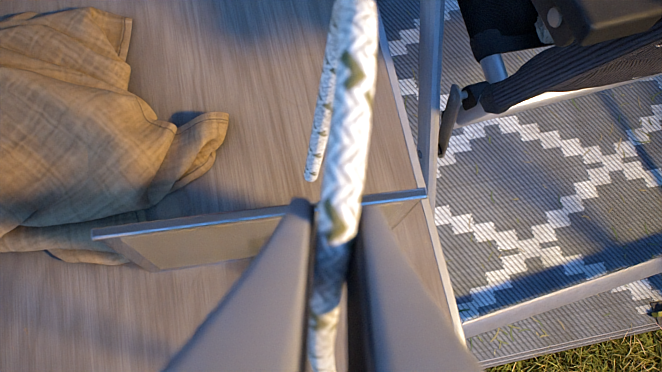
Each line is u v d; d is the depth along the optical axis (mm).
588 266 955
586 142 1031
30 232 373
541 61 415
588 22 271
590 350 915
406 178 432
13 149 384
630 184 1015
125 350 371
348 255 99
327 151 94
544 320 917
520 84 443
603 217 988
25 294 375
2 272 378
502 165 998
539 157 1010
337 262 99
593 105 1058
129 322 377
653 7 276
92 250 375
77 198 377
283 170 423
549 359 903
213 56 447
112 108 381
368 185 427
